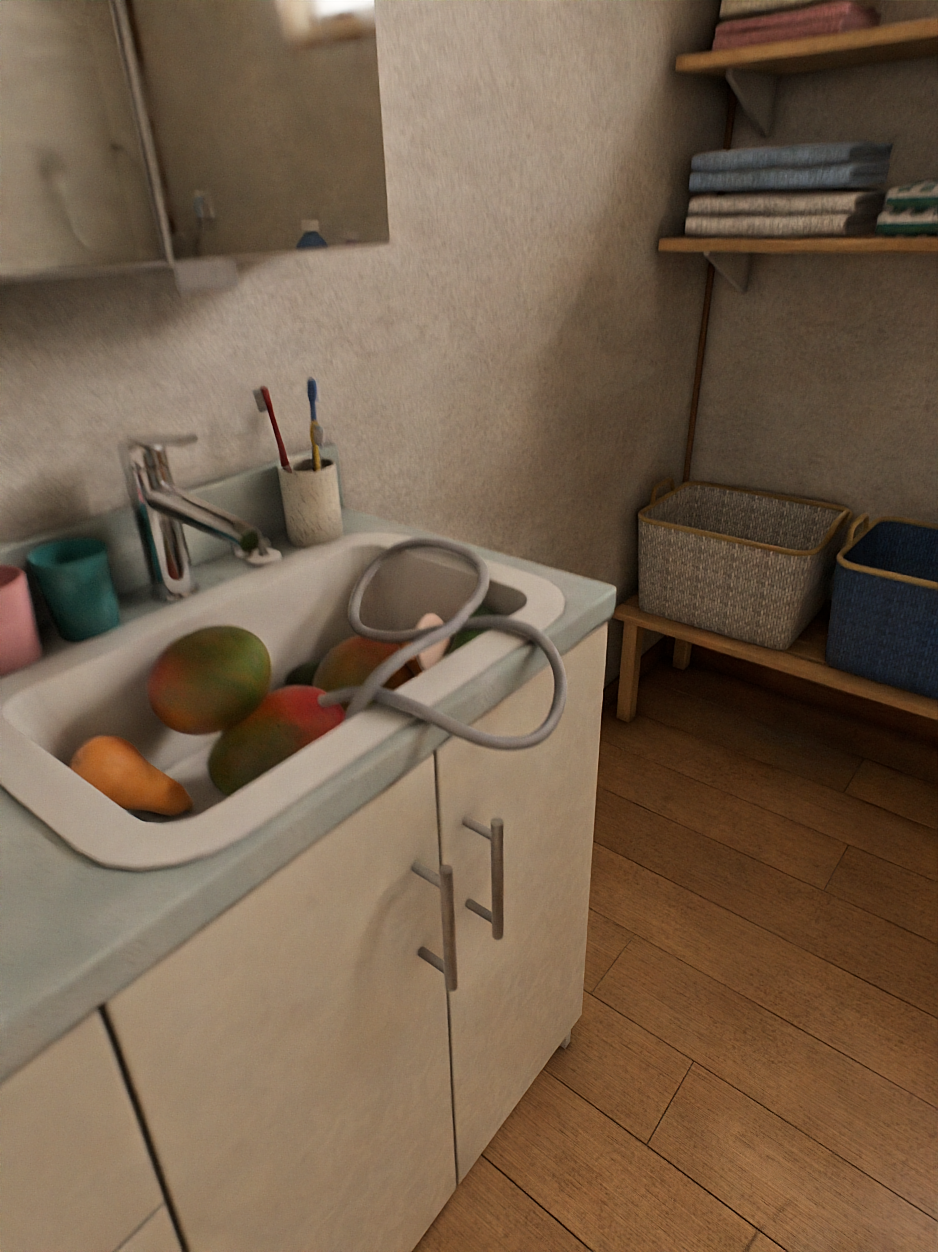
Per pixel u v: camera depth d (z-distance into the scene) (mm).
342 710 812
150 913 513
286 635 959
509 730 813
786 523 1937
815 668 1710
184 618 858
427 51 1060
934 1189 1130
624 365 1696
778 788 1845
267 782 616
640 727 2061
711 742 2000
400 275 1132
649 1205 1114
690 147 1647
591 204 1438
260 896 589
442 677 741
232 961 586
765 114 1655
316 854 626
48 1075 488
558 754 922
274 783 615
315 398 999
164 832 571
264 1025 638
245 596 909
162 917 516
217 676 743
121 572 913
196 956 556
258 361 990
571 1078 1266
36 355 794
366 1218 875
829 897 1567
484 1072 1018
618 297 1599
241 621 909
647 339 1741
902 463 1779
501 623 809
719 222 1560
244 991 607
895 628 1579
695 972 1426
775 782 1863
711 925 1514
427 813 736
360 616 1041
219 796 824
